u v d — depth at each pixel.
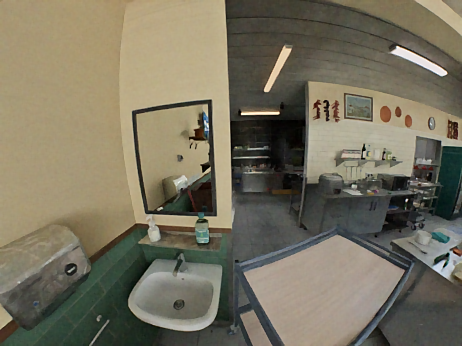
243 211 3.506
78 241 0.333
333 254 0.792
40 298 0.179
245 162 5.318
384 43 0.804
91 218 0.506
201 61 0.574
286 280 0.658
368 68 1.302
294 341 0.361
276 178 4.645
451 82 0.732
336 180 1.806
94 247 0.502
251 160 5.276
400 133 1.916
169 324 0.446
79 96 0.422
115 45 0.540
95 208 0.532
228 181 0.693
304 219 2.417
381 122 1.942
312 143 2.201
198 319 0.476
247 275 0.719
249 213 3.370
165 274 0.741
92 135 0.512
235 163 5.361
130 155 0.714
